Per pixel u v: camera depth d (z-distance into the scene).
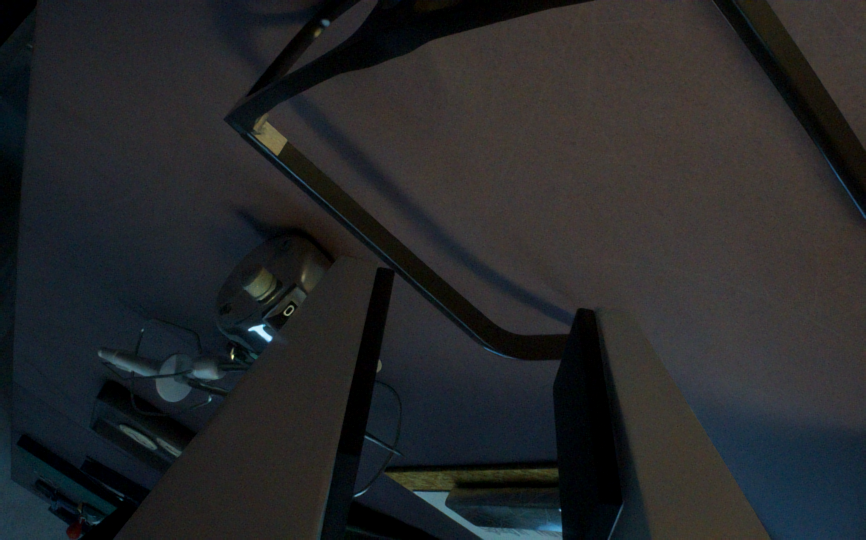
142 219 0.427
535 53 0.220
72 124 0.378
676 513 0.077
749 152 0.212
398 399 0.441
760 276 0.247
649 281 0.275
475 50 0.229
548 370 0.355
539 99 0.233
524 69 0.226
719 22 0.186
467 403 0.421
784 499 0.350
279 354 0.088
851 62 0.177
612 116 0.225
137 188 0.400
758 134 0.206
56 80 0.352
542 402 0.382
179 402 0.693
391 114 0.268
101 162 0.396
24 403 1.129
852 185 0.156
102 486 1.276
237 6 0.260
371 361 0.095
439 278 0.273
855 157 0.154
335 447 0.077
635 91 0.214
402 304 0.368
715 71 0.197
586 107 0.227
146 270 0.482
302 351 0.090
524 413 0.400
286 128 0.302
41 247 0.542
